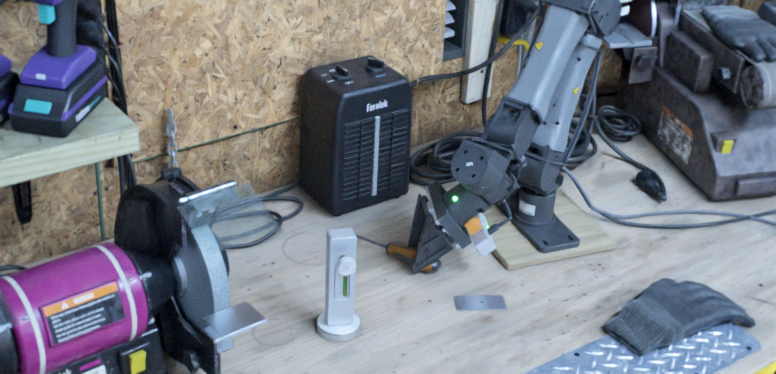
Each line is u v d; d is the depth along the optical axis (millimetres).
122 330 1470
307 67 1980
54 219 1823
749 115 2108
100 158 1517
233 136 1963
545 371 1650
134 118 1818
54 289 1421
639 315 1731
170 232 1498
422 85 2176
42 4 1458
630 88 2334
